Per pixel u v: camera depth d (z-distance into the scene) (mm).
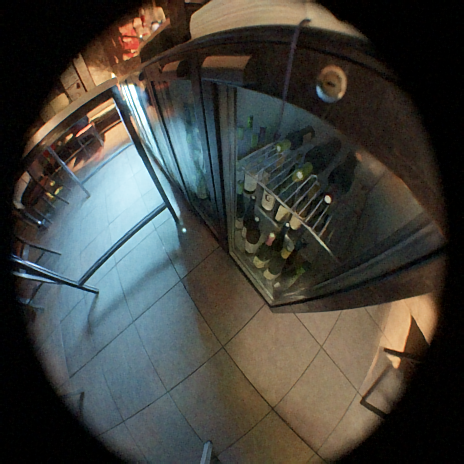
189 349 678
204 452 356
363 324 657
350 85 59
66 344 582
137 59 1962
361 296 149
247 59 96
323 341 656
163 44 355
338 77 61
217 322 747
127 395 515
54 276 446
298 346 662
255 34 81
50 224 1161
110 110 2123
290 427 450
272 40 76
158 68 244
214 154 300
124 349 646
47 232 1098
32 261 893
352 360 570
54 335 588
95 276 854
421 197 50
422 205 51
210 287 837
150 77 311
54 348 539
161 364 629
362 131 72
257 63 102
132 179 1342
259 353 663
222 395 563
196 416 502
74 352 571
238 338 705
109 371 566
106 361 592
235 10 76
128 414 458
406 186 59
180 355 660
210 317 760
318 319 718
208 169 375
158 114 460
